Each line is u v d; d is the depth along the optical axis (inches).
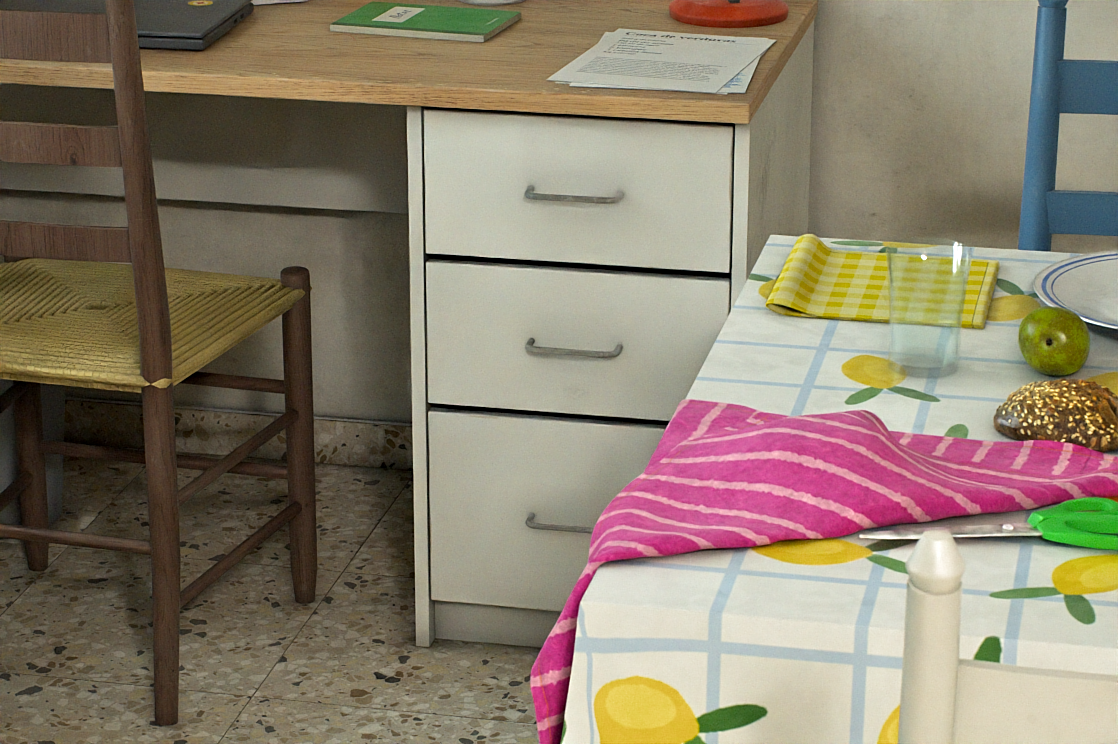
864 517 82.68
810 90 155.34
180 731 137.32
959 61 155.20
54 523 161.86
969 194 157.49
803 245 107.43
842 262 107.28
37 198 169.43
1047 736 63.14
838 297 103.26
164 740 136.42
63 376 133.82
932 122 156.61
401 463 169.55
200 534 160.37
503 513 142.96
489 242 138.40
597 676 78.74
